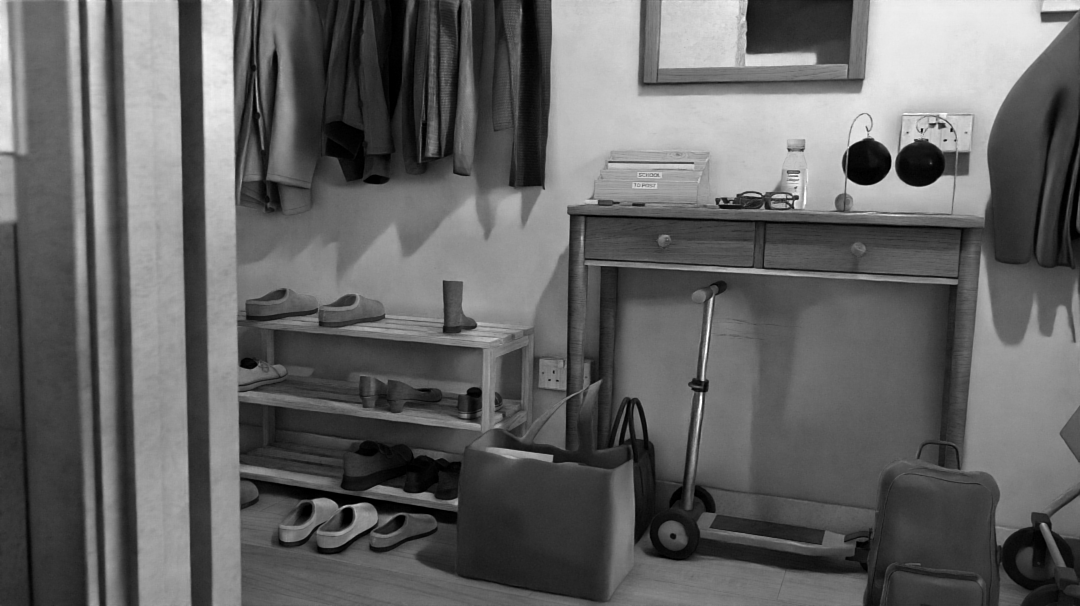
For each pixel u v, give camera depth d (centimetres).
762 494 232.8
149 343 84.8
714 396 234.5
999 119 193.8
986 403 212.2
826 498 227.2
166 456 89.4
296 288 276.2
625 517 197.1
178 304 89.6
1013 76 203.5
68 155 77.8
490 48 246.4
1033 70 190.6
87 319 80.3
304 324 241.6
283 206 263.9
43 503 83.1
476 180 251.7
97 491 82.6
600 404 240.0
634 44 232.5
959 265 183.8
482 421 224.5
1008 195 194.9
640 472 218.3
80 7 77.6
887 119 213.5
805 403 226.7
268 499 246.5
